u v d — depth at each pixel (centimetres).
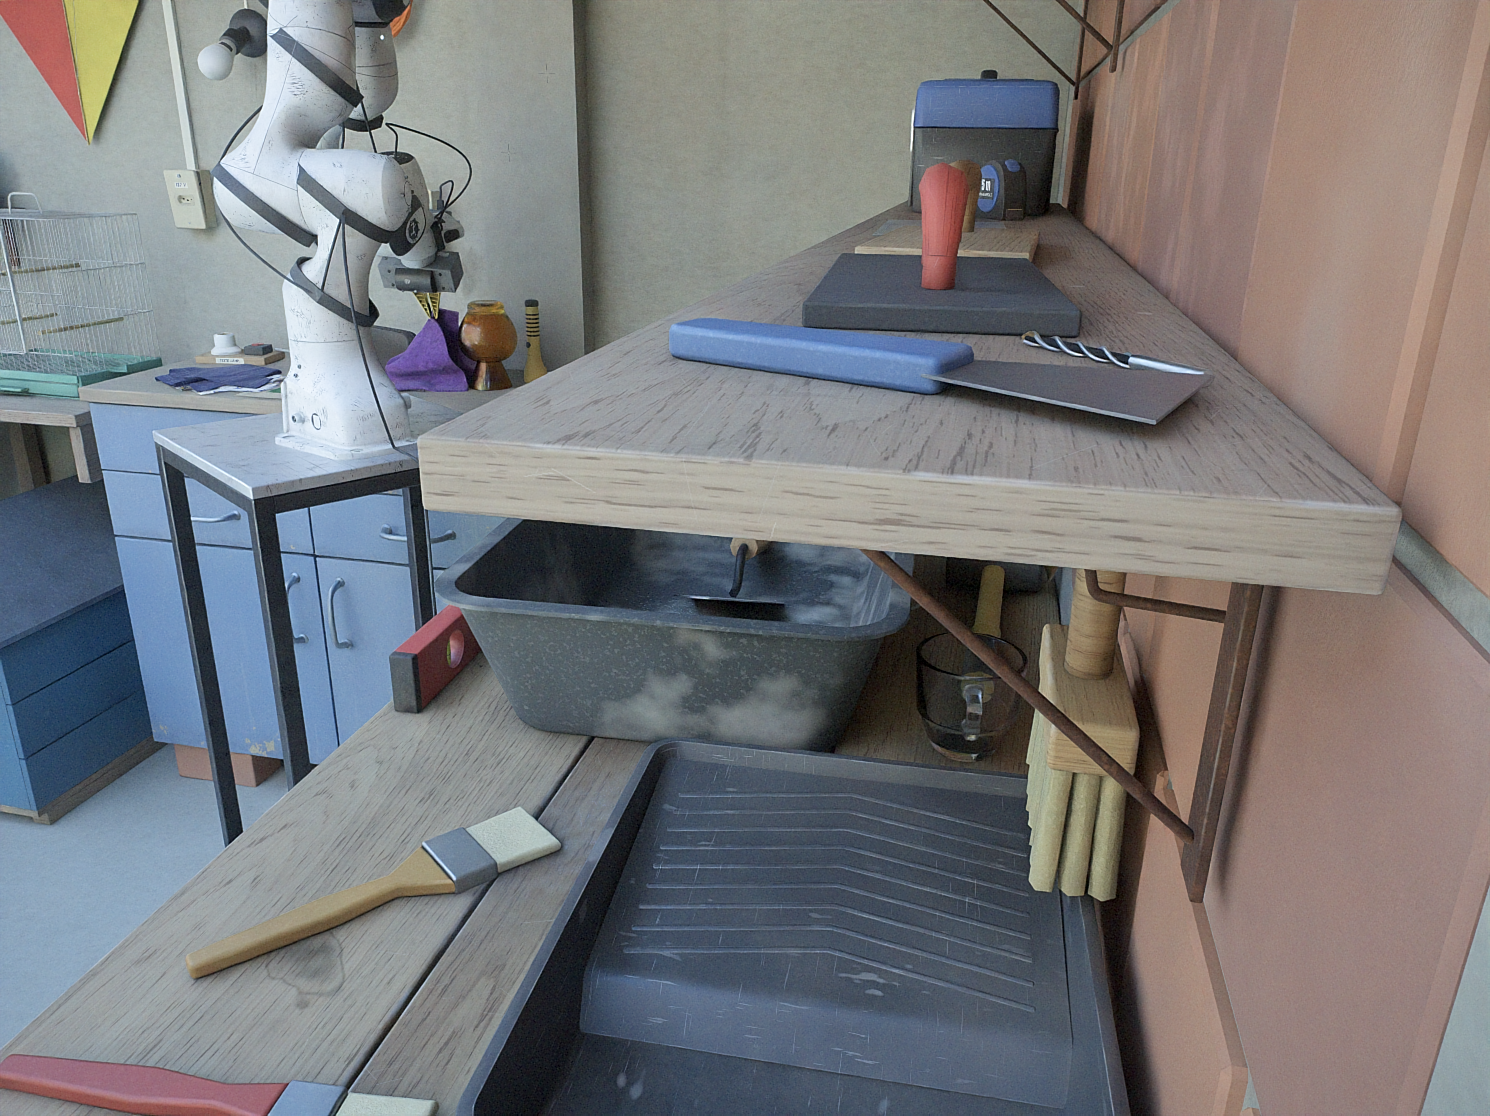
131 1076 53.9
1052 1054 54.6
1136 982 55.9
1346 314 32.7
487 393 204.6
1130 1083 55.1
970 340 46.2
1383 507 25.0
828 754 73.3
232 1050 57.0
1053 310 46.8
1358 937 28.2
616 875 64.8
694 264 216.7
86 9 225.0
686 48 203.8
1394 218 29.5
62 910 196.1
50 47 229.5
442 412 172.4
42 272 250.8
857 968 58.8
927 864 65.5
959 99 136.1
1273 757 37.0
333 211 142.6
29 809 217.0
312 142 148.9
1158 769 57.5
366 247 147.4
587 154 213.1
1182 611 41.6
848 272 59.9
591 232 218.9
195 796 230.8
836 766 72.9
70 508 237.2
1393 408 28.5
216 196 144.5
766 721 83.1
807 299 48.8
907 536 27.6
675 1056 56.7
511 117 208.5
